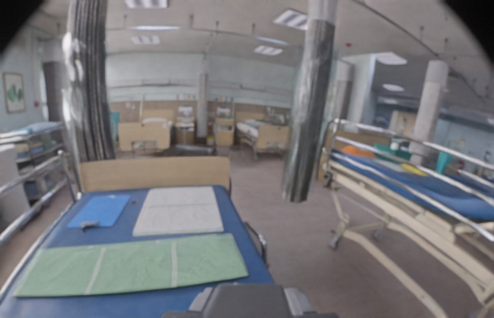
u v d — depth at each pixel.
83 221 0.781
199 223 0.856
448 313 1.179
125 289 0.504
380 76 4.524
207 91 5.034
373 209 2.910
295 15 2.244
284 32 2.987
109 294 0.493
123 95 4.795
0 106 1.486
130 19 2.353
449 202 0.814
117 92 4.703
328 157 1.715
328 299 1.399
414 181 1.067
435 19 1.278
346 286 1.517
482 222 0.684
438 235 0.887
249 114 5.980
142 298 0.505
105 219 0.816
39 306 0.393
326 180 1.753
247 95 5.785
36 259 0.526
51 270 0.502
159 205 0.967
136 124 3.438
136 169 1.167
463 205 0.738
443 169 1.296
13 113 1.752
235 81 5.492
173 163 1.221
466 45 1.416
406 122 10.047
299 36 3.073
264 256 0.835
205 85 4.934
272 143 4.433
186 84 5.126
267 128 4.206
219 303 0.072
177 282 0.556
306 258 1.815
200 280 0.573
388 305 1.326
